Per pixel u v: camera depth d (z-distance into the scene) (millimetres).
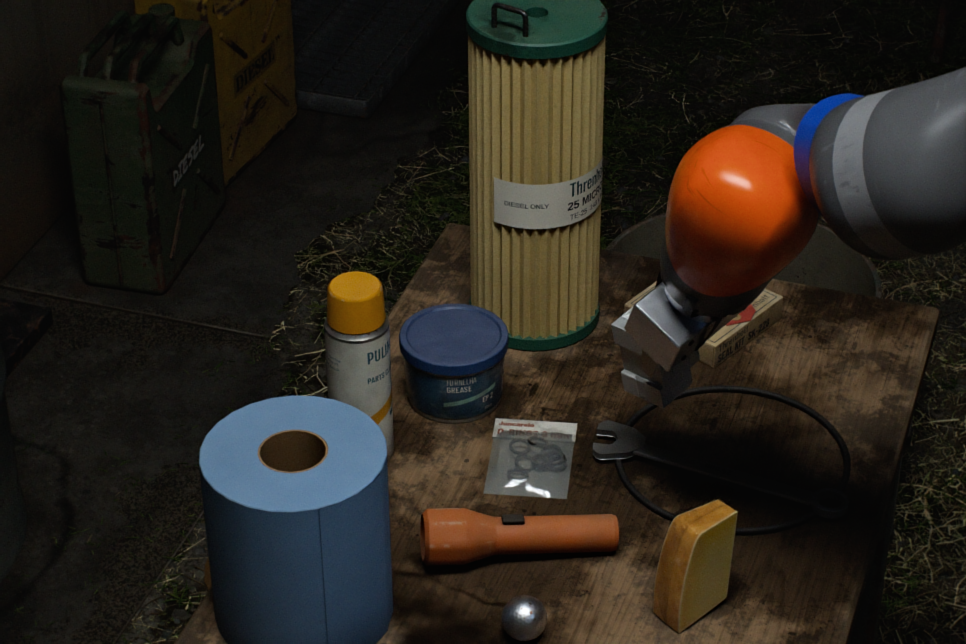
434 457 2240
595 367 2371
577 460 2235
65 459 3602
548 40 2189
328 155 4431
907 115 1660
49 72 4079
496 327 2294
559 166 2268
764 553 2112
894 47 4834
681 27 4914
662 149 4456
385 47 4753
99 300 3996
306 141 4479
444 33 4881
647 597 2060
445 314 2315
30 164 4072
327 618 1949
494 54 2209
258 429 1968
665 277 1949
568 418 2295
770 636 2014
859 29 4893
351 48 4740
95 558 3394
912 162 1646
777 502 2177
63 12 4089
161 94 3868
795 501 2164
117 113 3790
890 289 4024
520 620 1984
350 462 1928
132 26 3893
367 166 4394
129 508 3496
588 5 2255
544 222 2301
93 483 3550
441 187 4329
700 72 4734
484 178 2302
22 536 3416
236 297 4002
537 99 2219
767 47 4833
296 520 1878
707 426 2282
